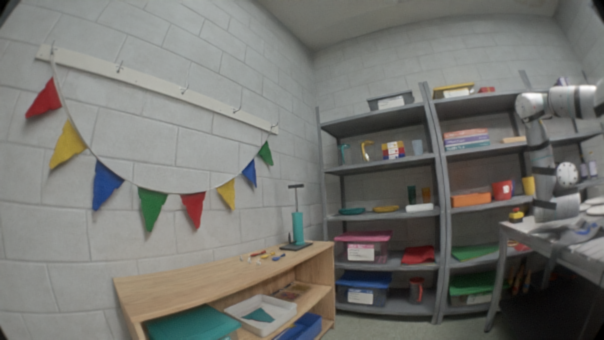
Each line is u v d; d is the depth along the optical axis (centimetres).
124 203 57.7
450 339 72.3
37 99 22.6
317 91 221.7
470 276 108.3
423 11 143.0
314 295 111.7
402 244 158.3
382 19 167.5
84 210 42.7
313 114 209.1
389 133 175.3
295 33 195.8
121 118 58.3
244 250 108.6
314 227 181.1
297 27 186.7
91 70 42.5
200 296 48.4
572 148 63.5
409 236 156.0
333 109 208.8
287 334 103.8
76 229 38.3
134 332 31.1
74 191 39.9
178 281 57.0
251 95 129.5
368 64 190.6
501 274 67.3
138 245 59.6
